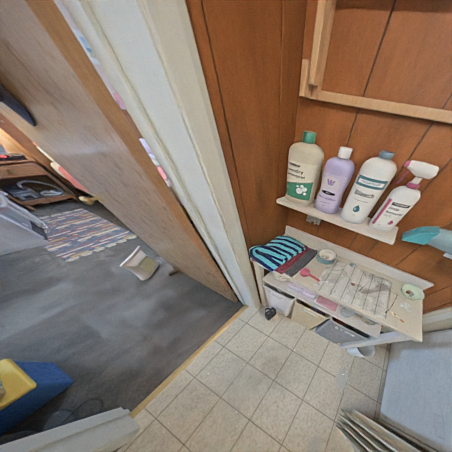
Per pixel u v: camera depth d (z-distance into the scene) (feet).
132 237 5.880
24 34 0.846
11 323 3.488
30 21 0.768
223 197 1.435
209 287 4.686
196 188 1.386
